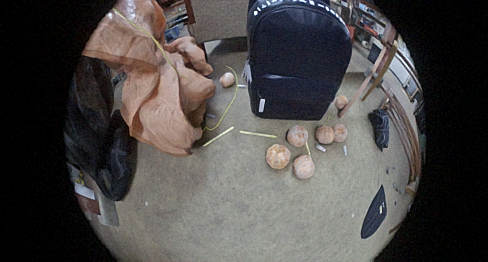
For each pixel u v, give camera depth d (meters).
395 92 0.473
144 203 0.274
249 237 0.230
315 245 0.179
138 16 0.072
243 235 0.234
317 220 0.226
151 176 0.331
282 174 0.313
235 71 0.564
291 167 0.319
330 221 0.212
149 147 0.394
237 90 0.488
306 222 0.230
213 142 0.381
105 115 0.238
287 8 0.117
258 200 0.284
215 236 0.234
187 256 0.182
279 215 0.256
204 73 0.451
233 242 0.223
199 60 0.365
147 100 0.200
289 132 0.326
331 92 0.258
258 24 0.160
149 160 0.364
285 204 0.269
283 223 0.242
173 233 0.227
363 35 1.275
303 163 0.259
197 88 0.279
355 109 0.393
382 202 0.148
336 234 0.178
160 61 0.234
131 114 0.187
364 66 0.659
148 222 0.234
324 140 0.299
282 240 0.213
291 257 0.173
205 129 0.408
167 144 0.217
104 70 0.167
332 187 0.266
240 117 0.418
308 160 0.261
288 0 0.106
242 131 0.383
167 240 0.207
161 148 0.230
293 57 0.206
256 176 0.318
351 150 0.310
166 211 0.268
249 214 0.266
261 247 0.209
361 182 0.243
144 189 0.303
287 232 0.225
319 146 0.326
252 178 0.316
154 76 0.189
